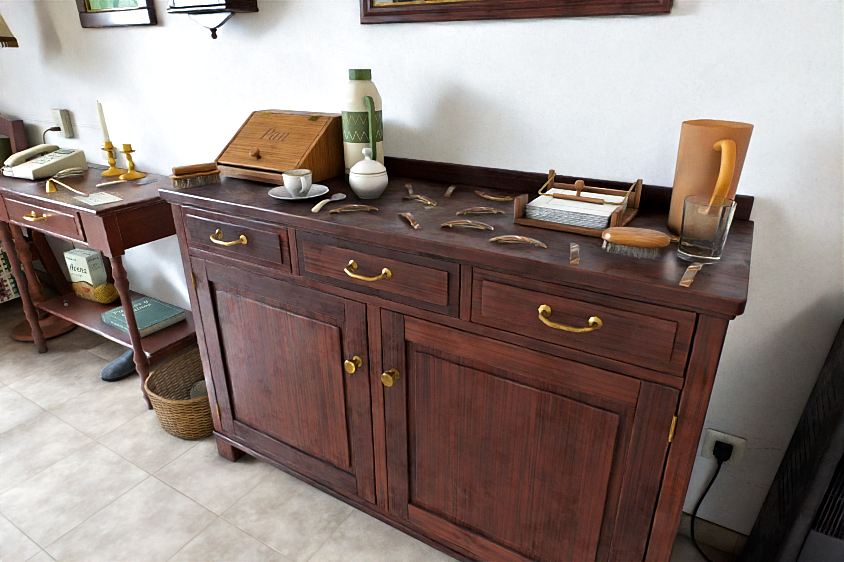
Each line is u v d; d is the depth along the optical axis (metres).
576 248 0.874
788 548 0.958
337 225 1.057
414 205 1.174
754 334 1.148
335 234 1.088
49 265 2.590
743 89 1.011
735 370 1.194
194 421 1.706
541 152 1.255
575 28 1.126
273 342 1.336
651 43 1.064
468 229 1.013
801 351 1.112
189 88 1.810
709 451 1.281
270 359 1.367
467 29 1.247
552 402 0.963
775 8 0.947
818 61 0.941
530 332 0.934
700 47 1.024
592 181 1.183
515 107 1.250
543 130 1.235
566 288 0.870
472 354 1.018
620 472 0.945
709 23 1.004
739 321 1.155
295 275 1.208
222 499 1.512
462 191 1.291
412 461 1.224
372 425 1.248
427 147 1.409
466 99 1.307
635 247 0.855
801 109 0.976
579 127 1.191
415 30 1.315
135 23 1.793
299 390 1.347
